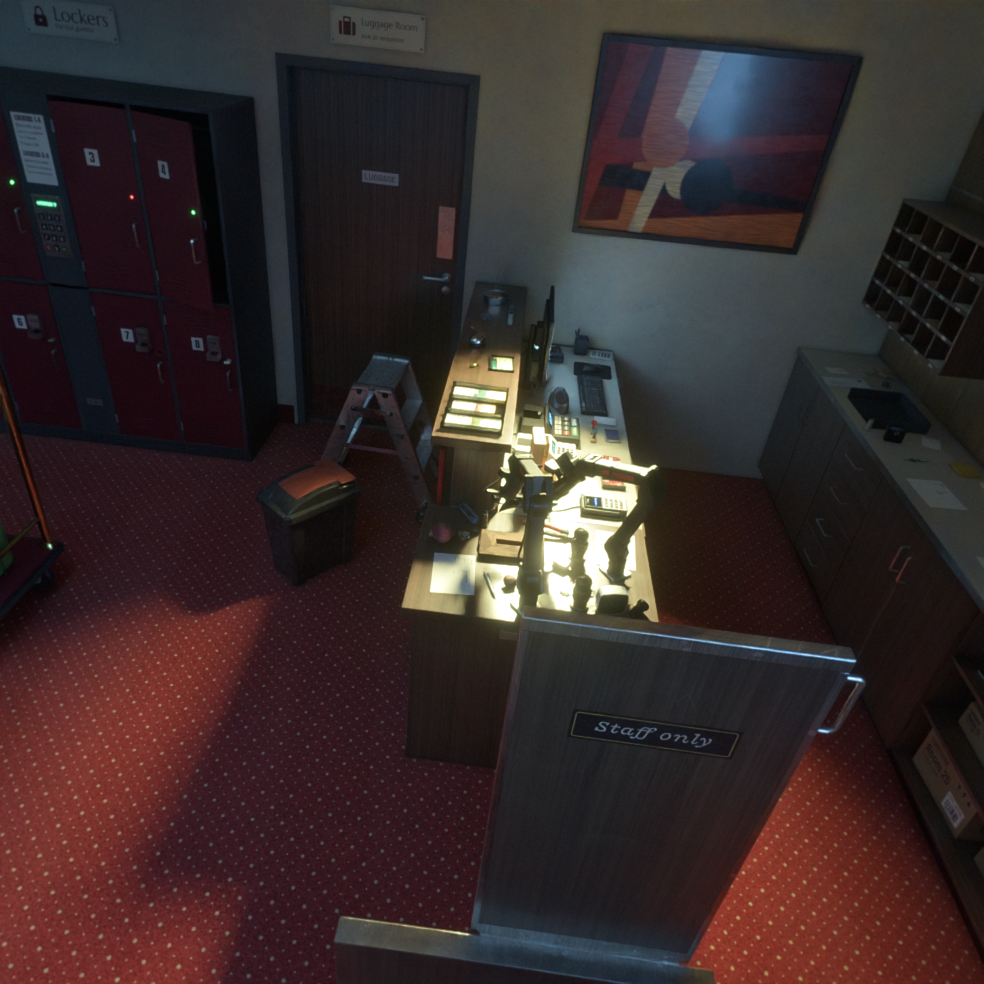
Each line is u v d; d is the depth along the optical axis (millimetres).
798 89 3549
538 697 1123
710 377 4391
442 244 4187
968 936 2433
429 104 3808
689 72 3547
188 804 2560
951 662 2632
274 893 2339
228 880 2361
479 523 2754
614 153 3762
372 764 2748
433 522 2768
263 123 3845
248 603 3394
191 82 3773
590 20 3480
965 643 2580
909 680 2812
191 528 3814
